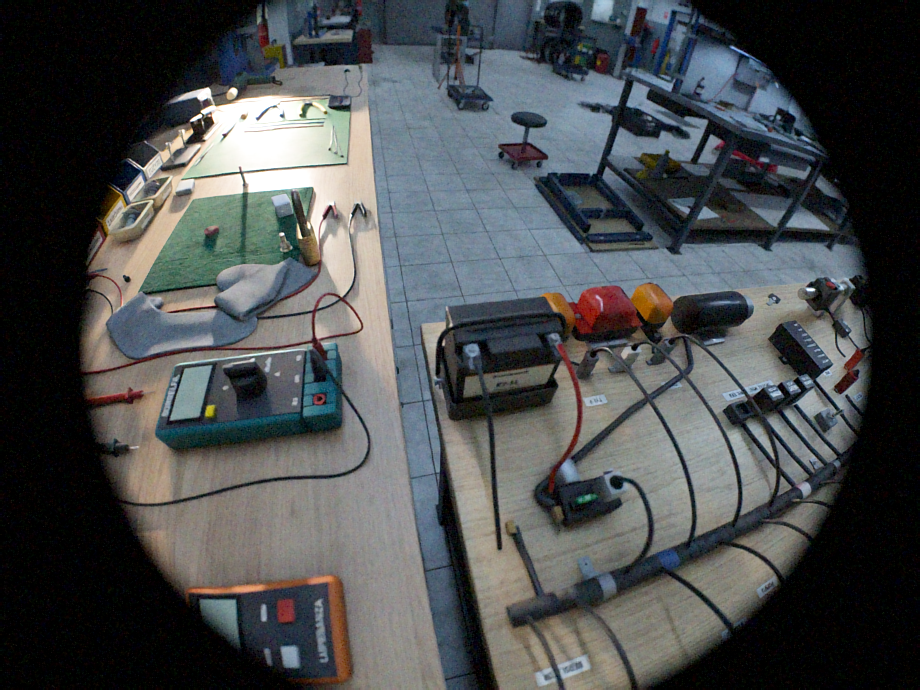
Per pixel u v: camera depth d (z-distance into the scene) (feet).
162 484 0.935
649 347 1.620
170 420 0.957
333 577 0.794
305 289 1.569
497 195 8.663
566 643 0.842
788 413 1.426
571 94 18.136
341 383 1.224
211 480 0.973
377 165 9.273
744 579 0.957
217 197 2.050
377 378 1.288
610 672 0.789
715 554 1.017
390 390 1.259
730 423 1.369
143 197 1.960
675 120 17.296
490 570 0.960
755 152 6.060
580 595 0.843
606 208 8.092
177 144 2.701
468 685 2.629
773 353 1.681
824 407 1.465
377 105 13.286
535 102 15.801
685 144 14.223
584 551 1.013
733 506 1.130
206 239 1.745
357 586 0.846
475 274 6.450
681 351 1.623
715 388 1.489
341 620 0.739
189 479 0.962
